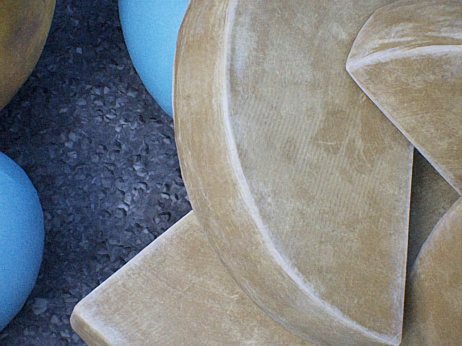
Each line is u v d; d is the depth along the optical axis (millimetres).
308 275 356
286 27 367
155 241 400
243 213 351
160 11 406
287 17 368
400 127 379
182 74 366
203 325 391
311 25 372
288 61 364
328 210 363
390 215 376
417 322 384
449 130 371
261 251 353
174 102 370
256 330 392
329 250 361
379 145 377
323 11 376
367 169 373
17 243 376
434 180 413
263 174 353
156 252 398
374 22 376
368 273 367
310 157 362
